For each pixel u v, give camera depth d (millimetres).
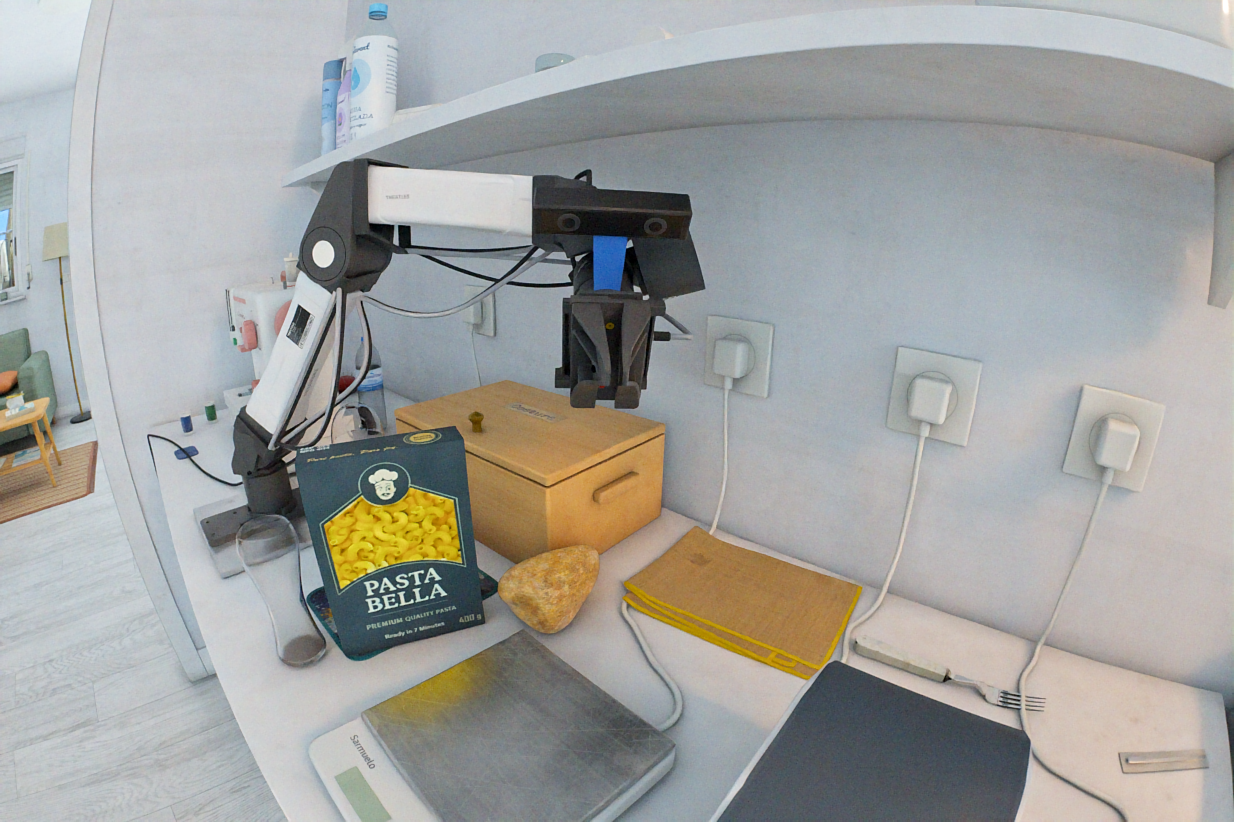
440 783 286
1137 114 231
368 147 657
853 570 572
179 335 995
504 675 387
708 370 633
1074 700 345
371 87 779
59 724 746
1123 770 253
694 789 320
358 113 791
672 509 731
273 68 992
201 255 996
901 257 469
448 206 472
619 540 631
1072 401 391
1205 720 256
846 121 468
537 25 689
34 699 764
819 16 271
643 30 400
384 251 537
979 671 404
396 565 421
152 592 998
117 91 714
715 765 340
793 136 507
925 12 232
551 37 678
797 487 599
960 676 393
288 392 543
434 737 322
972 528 474
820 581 547
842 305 520
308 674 391
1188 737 250
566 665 402
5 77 1413
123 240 838
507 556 587
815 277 531
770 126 520
